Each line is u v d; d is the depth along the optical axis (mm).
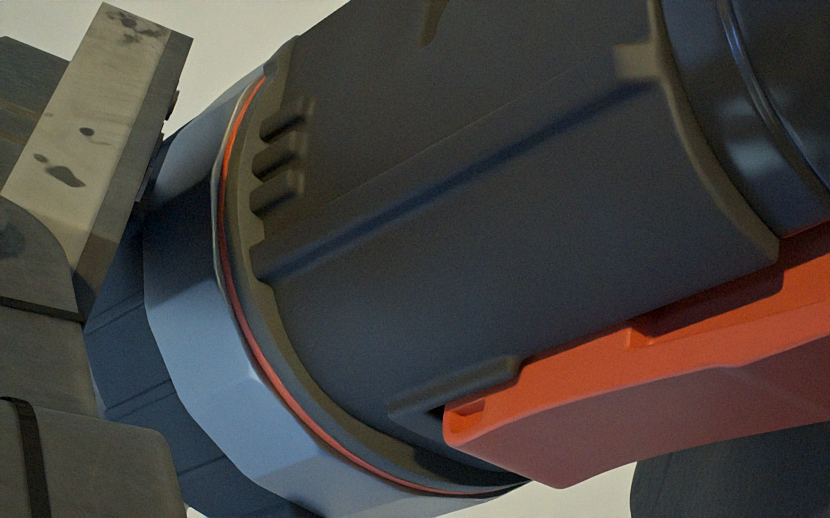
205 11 550
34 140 104
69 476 67
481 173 105
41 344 84
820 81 89
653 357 102
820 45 88
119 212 101
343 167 117
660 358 101
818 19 88
